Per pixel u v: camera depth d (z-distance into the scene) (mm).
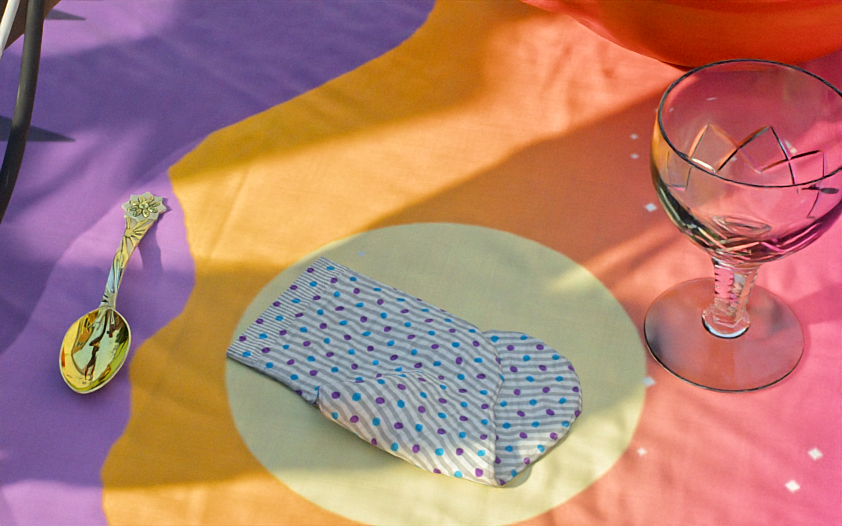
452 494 889
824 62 1138
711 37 1053
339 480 895
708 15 1043
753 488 894
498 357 946
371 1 1180
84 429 917
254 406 929
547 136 1084
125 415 924
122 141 1078
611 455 908
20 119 770
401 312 969
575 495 890
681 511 883
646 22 1059
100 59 1134
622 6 1060
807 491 893
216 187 1049
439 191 1048
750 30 1047
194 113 1097
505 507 884
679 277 999
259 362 945
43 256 1007
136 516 878
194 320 973
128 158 1067
